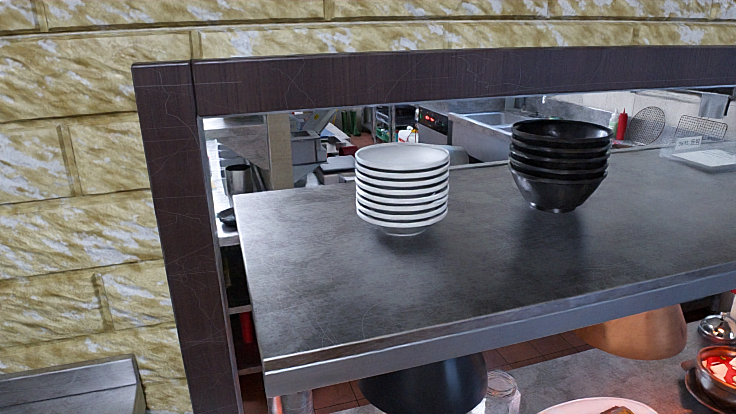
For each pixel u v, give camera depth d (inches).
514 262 18.30
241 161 104.86
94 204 16.32
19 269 16.18
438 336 14.78
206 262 17.19
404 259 18.75
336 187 27.12
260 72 15.61
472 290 16.47
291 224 22.25
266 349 13.68
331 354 13.85
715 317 43.10
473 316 15.02
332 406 87.34
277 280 17.40
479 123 151.28
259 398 89.49
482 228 21.38
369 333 14.31
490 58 17.76
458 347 15.16
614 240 19.90
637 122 125.39
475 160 179.57
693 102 109.69
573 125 24.14
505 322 15.41
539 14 18.72
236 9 15.56
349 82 16.56
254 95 15.79
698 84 21.07
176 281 17.10
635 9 19.84
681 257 18.31
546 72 18.63
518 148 22.48
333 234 21.10
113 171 16.07
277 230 21.63
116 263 17.19
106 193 16.50
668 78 20.46
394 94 17.16
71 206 16.14
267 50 16.25
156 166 15.63
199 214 16.56
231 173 83.62
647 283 16.81
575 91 19.31
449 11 17.63
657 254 18.60
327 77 16.29
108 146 15.77
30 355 17.30
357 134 294.46
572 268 17.74
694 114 109.85
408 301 15.92
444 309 15.42
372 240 20.44
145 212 16.82
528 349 101.29
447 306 15.58
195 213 16.50
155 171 15.67
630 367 40.05
